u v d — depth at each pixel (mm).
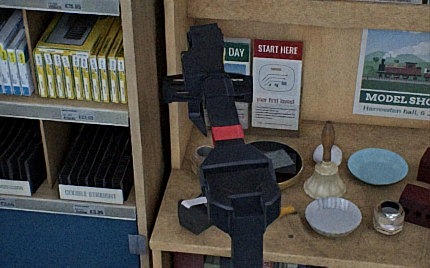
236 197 1200
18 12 1657
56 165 1780
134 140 1629
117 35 1619
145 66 1614
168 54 1689
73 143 1804
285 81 1891
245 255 1231
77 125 1902
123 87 1591
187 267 1820
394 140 1922
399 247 1657
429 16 1703
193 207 1648
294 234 1686
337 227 1699
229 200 1192
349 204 1730
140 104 1598
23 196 1749
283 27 1860
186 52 1392
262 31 1873
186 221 1682
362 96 1928
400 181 1811
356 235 1683
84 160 1747
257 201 1210
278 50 1855
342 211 1736
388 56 1864
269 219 1228
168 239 1676
